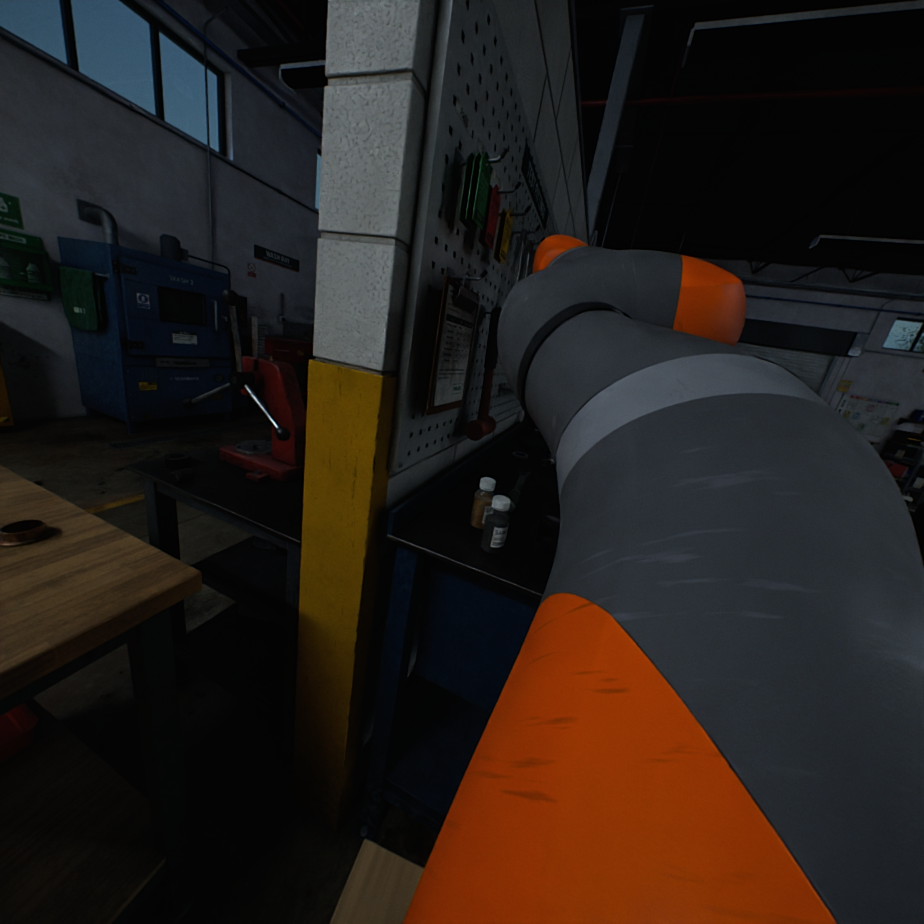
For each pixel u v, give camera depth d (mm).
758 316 8294
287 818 884
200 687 1145
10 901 569
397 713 804
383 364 548
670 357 162
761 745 54
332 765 818
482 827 67
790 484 97
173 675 559
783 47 2212
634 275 270
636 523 105
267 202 4241
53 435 2706
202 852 805
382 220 497
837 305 7721
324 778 841
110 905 582
